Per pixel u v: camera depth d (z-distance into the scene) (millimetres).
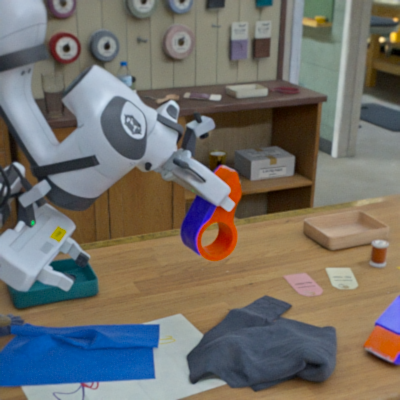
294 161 3218
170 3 2876
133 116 1008
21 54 975
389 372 1030
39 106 2758
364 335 1125
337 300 1231
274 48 3224
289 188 3370
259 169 3168
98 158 985
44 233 1047
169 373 1022
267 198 3587
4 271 952
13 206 2698
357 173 4788
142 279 1301
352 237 1427
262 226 1540
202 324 1153
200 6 3005
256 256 1397
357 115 5035
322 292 1258
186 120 3234
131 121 999
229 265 1358
